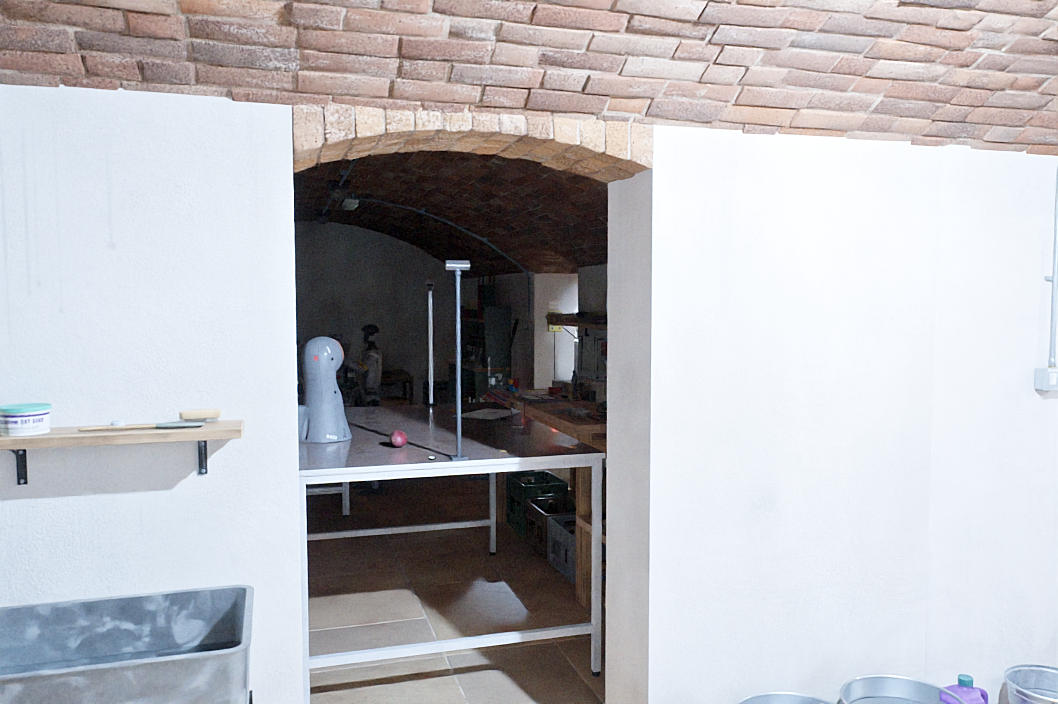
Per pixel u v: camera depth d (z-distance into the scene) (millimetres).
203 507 2115
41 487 2004
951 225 2744
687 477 2514
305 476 3005
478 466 3190
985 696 2763
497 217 5976
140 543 2077
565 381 5616
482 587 4443
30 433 1879
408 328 9389
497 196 5346
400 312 9351
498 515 5724
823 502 2664
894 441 2730
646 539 2514
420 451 3361
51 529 2016
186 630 2087
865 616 2741
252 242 2108
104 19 1818
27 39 1833
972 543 2859
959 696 2713
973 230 2773
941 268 2745
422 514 5943
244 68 2001
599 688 3292
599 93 2248
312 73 2044
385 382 8372
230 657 1734
